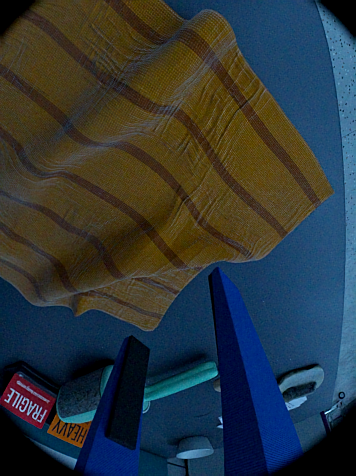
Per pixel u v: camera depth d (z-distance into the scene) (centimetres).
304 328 30.8
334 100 15.8
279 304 27.3
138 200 18.9
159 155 17.2
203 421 47.3
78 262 20.5
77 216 19.0
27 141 15.6
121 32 13.0
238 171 18.3
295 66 14.6
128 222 19.7
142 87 12.8
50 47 12.9
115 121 13.8
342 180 19.3
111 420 5.4
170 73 12.4
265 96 15.4
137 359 7.4
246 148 17.3
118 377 6.6
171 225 18.8
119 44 13.3
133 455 5.3
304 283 25.8
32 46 12.7
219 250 19.2
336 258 24.2
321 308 28.8
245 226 20.9
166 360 31.9
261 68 14.6
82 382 29.3
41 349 29.3
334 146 17.7
